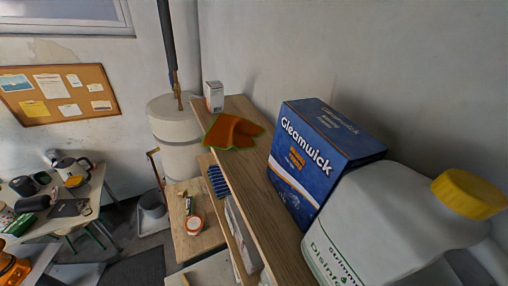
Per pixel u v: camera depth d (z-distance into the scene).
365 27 0.362
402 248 0.189
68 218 1.327
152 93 1.588
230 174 0.522
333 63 0.442
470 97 0.259
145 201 2.075
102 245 1.798
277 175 0.467
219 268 1.087
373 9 0.343
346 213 0.245
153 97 1.611
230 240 0.724
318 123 0.334
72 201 1.415
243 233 0.652
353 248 0.246
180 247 1.135
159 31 1.349
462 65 0.259
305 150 0.345
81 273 1.658
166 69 1.522
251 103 0.868
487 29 0.234
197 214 1.309
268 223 0.421
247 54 0.818
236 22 0.850
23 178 1.369
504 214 0.253
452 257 0.314
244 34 0.805
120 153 1.792
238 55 0.903
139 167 1.985
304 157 0.352
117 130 1.647
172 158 1.501
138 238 1.941
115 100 1.481
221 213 0.807
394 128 0.353
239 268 0.654
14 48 1.094
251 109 0.824
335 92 0.454
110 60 1.326
